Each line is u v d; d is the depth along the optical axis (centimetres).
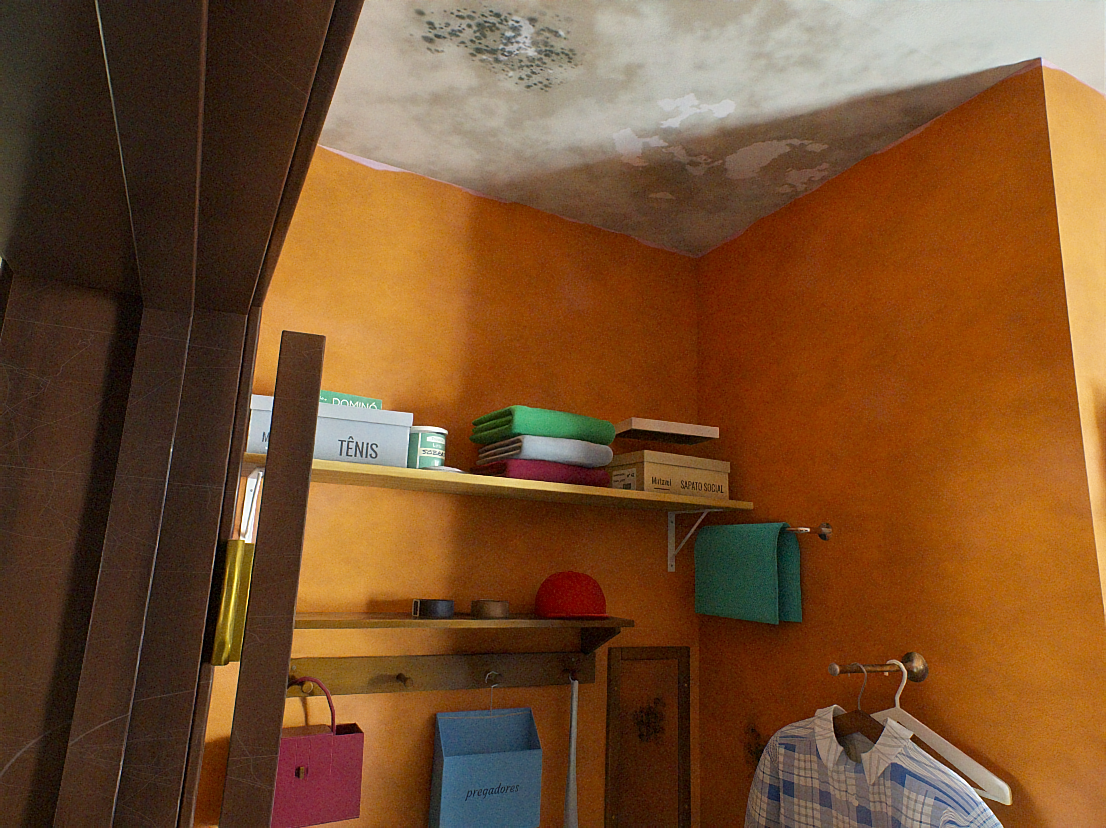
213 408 53.8
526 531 186.4
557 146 174.1
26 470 47.9
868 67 143.5
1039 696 125.0
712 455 210.7
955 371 146.2
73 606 47.9
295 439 56.3
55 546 48.0
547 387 196.5
